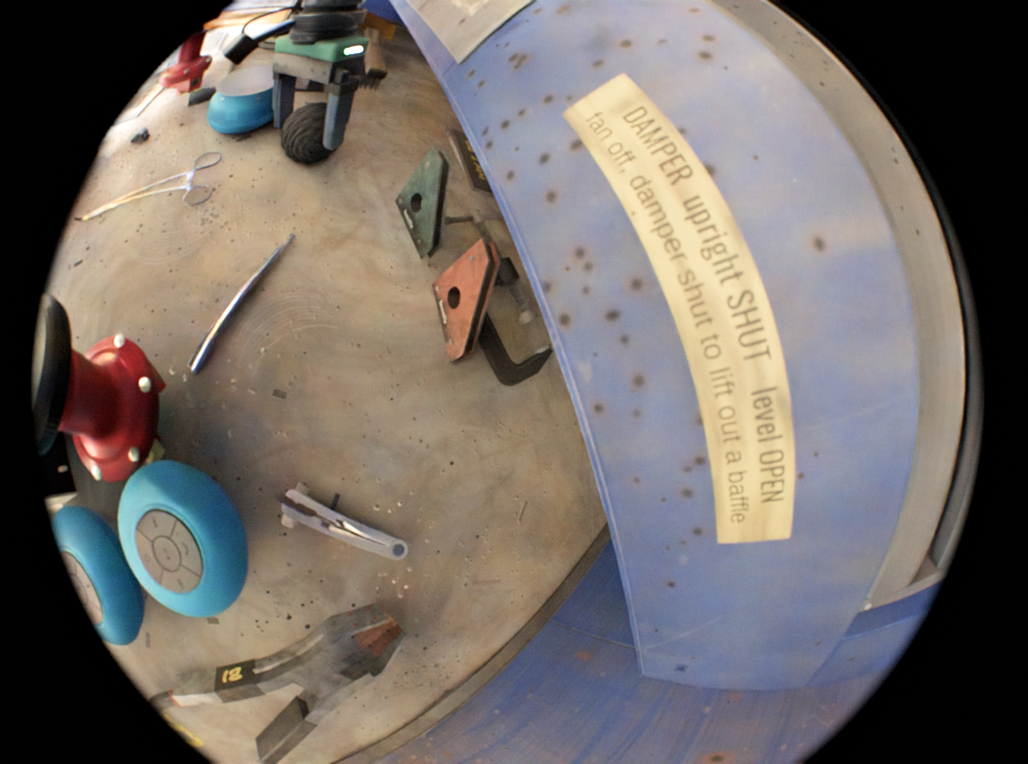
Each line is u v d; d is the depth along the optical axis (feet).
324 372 0.570
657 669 0.417
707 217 0.213
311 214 0.570
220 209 0.369
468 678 0.567
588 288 0.339
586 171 0.283
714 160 0.180
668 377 0.304
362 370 0.638
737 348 0.236
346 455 0.572
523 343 1.082
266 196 0.467
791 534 0.213
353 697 0.360
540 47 0.218
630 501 0.384
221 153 0.324
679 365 0.291
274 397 0.478
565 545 1.029
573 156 0.284
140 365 0.181
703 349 0.264
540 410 1.074
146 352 0.248
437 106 1.027
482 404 0.884
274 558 0.394
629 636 0.635
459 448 0.793
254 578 0.344
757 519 0.248
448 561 0.683
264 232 0.473
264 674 0.218
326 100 0.571
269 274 0.488
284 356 0.505
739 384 0.244
